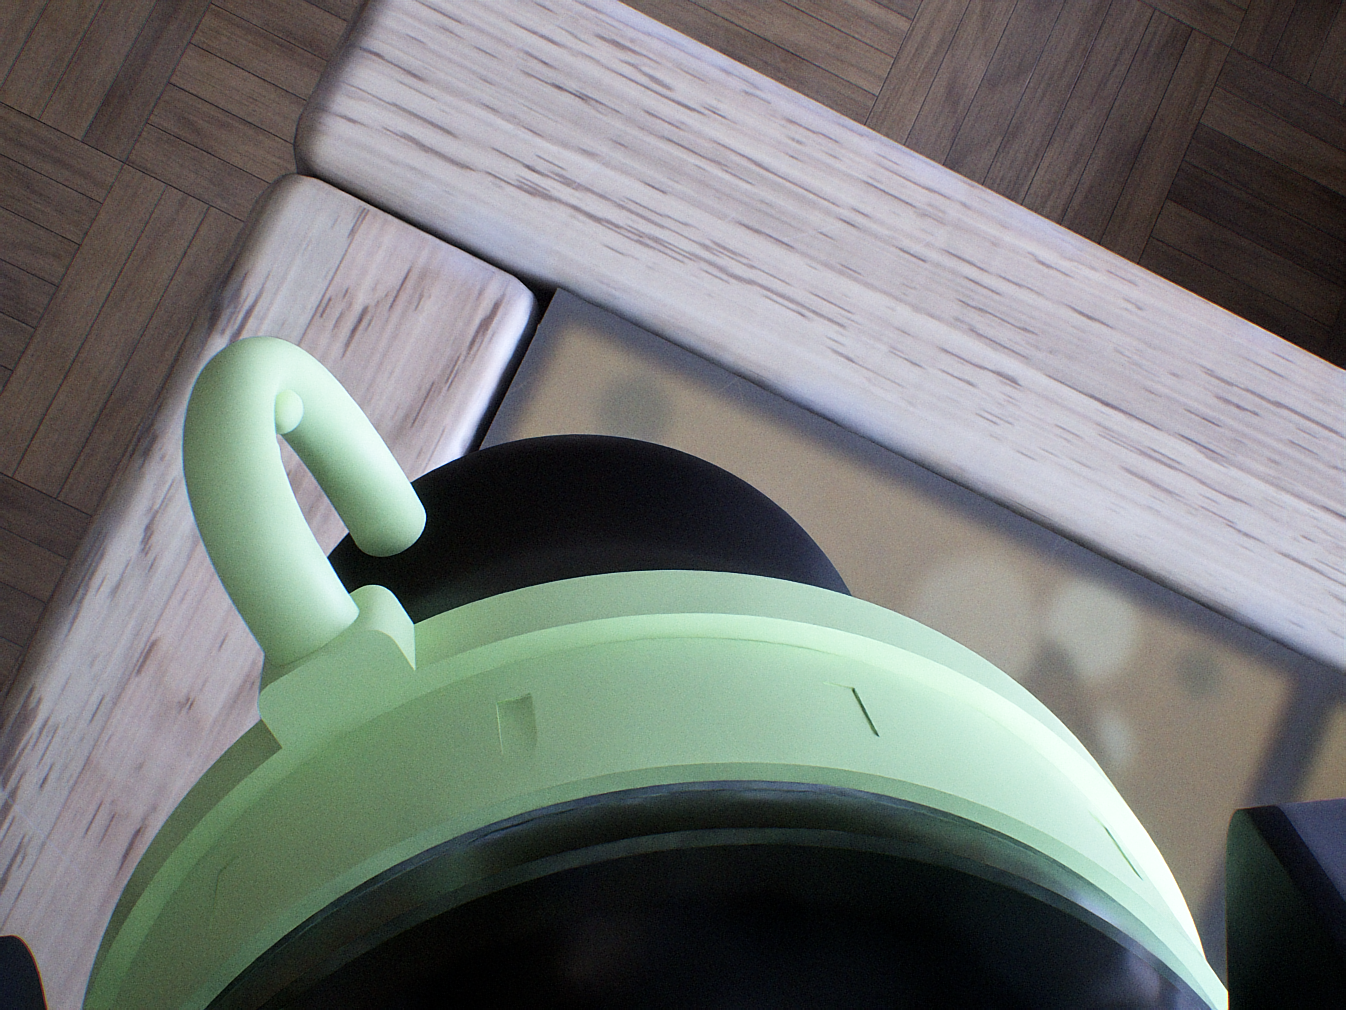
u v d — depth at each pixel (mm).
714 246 379
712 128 382
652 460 182
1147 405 387
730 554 167
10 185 1016
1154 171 1105
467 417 369
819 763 109
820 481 377
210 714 355
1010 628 379
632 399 374
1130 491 384
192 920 117
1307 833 96
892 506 378
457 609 128
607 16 382
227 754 129
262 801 123
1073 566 382
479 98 376
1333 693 386
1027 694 135
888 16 1094
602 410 373
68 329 1011
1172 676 382
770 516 184
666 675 118
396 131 373
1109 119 1105
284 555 121
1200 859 378
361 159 372
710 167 381
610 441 185
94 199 1021
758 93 384
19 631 989
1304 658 386
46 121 1022
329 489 162
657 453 185
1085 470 384
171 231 1024
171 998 111
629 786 108
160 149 1029
